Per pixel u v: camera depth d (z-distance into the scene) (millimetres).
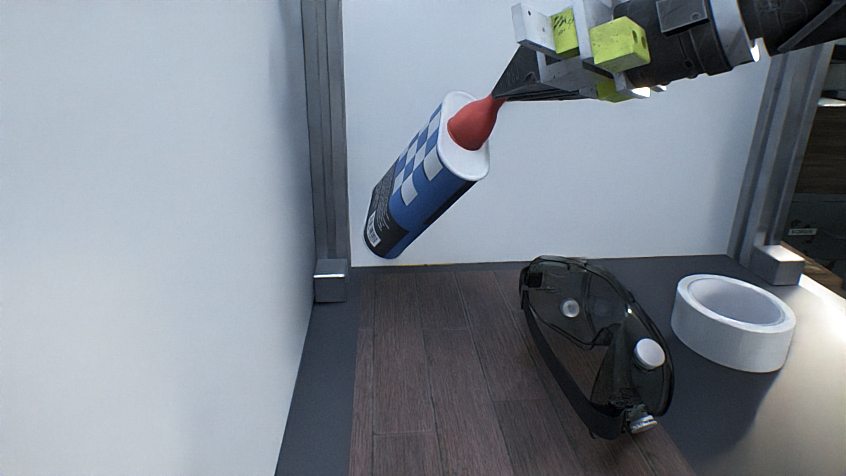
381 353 460
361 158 577
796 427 384
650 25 265
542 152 594
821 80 551
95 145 131
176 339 181
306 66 501
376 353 460
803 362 456
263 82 323
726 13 240
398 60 546
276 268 355
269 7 343
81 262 124
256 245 299
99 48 134
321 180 540
